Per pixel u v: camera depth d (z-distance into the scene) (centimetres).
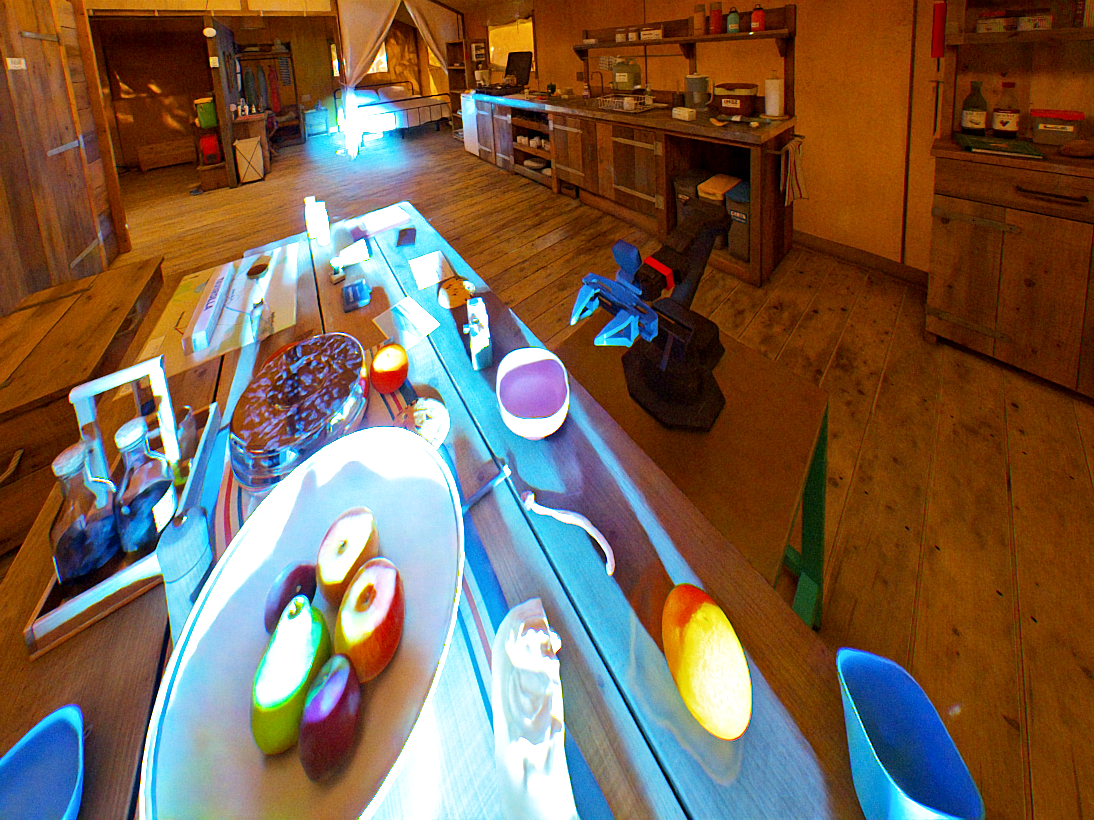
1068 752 62.6
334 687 30.2
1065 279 115.7
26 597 41.8
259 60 598.2
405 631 36.3
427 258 105.9
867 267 191.1
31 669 36.7
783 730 30.7
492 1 470.8
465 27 557.1
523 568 41.3
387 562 37.9
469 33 554.7
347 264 103.5
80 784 28.6
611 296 63.1
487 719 32.1
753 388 74.4
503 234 253.2
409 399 62.6
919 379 129.8
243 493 50.5
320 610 38.5
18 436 97.3
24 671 36.6
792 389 73.6
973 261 131.2
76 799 28.1
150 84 519.9
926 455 106.9
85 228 216.7
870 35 180.4
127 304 135.9
